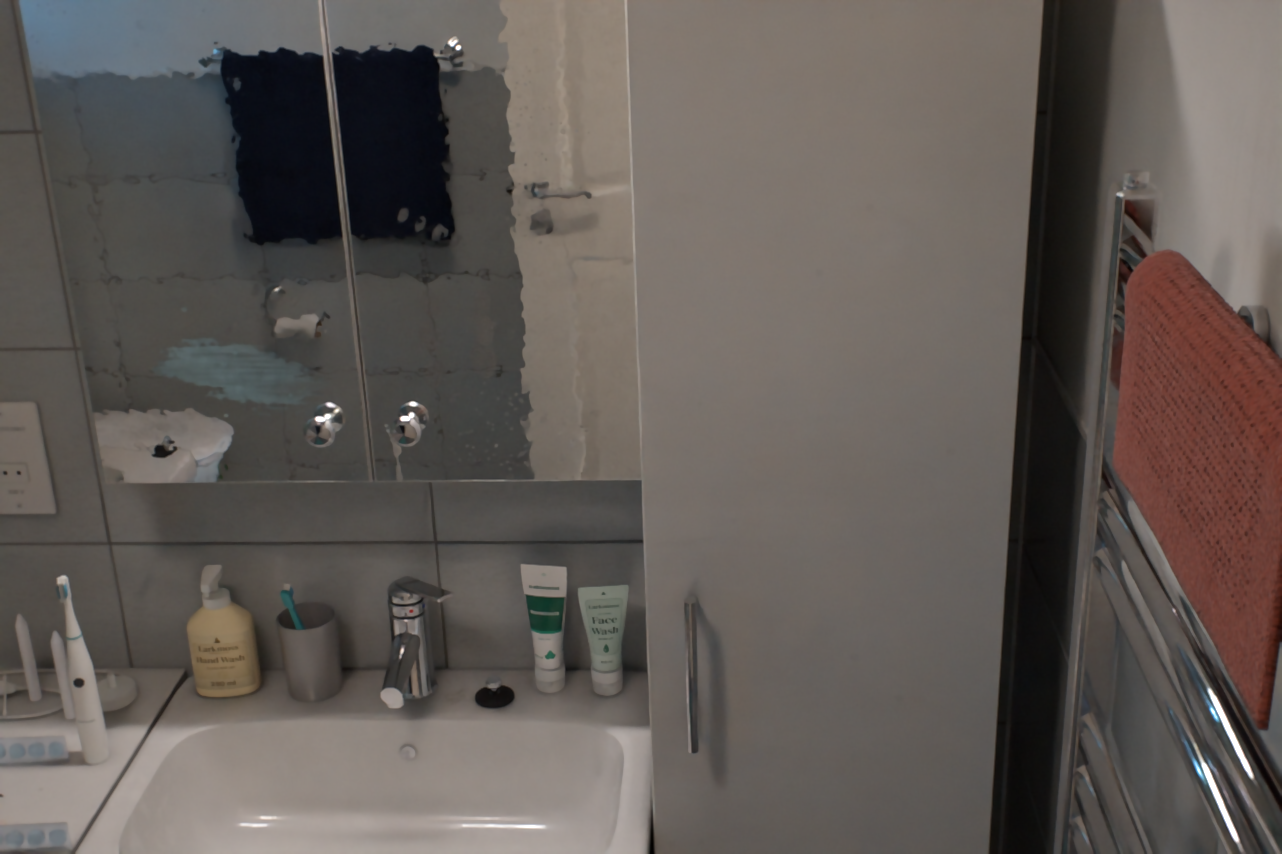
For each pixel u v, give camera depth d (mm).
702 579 1508
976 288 1383
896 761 1574
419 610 1838
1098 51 1433
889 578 1497
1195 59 1131
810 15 1302
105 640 1960
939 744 1564
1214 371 781
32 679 1890
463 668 1940
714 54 1319
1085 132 1488
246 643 1873
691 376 1430
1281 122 954
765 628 1525
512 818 1856
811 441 1447
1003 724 1937
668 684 1555
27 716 1863
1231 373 766
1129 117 1321
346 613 1927
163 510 1886
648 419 1448
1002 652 1897
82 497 1885
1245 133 1021
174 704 1884
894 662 1531
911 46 1307
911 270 1380
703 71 1325
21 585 1936
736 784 1595
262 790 1871
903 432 1439
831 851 1620
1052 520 1658
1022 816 1853
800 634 1525
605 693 1867
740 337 1413
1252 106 1007
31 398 1839
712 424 1446
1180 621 901
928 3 1294
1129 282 941
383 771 1863
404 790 1867
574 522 1862
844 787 1589
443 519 1870
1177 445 846
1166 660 947
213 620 1857
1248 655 728
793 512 1476
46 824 1614
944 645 1521
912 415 1432
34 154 1728
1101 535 1086
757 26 1308
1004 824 1981
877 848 1615
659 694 1560
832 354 1414
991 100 1321
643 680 1900
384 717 1845
